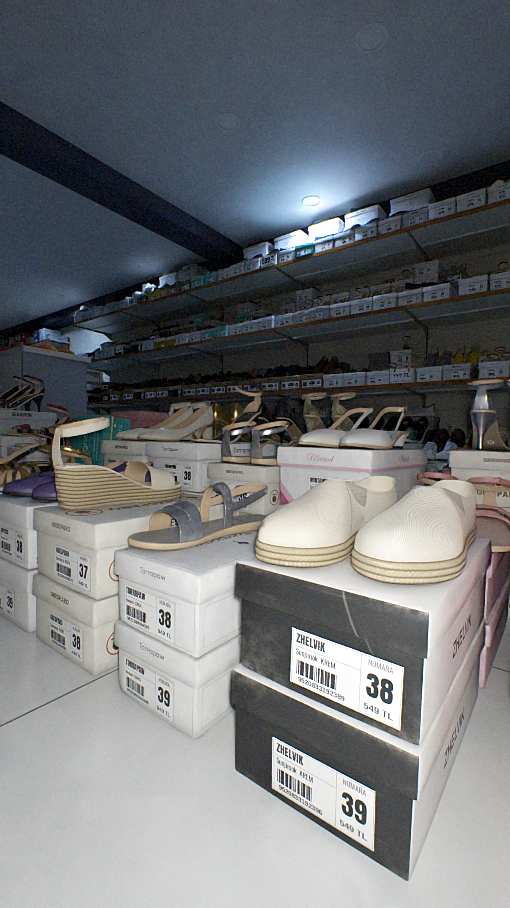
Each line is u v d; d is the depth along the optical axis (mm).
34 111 2617
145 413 1569
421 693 303
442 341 3543
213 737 458
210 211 3758
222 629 477
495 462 797
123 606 525
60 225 4068
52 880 304
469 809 374
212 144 2889
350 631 331
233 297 4686
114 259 4838
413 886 307
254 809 369
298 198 3519
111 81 2382
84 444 1198
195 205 3665
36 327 7457
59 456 637
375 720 324
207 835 344
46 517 634
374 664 323
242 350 4760
